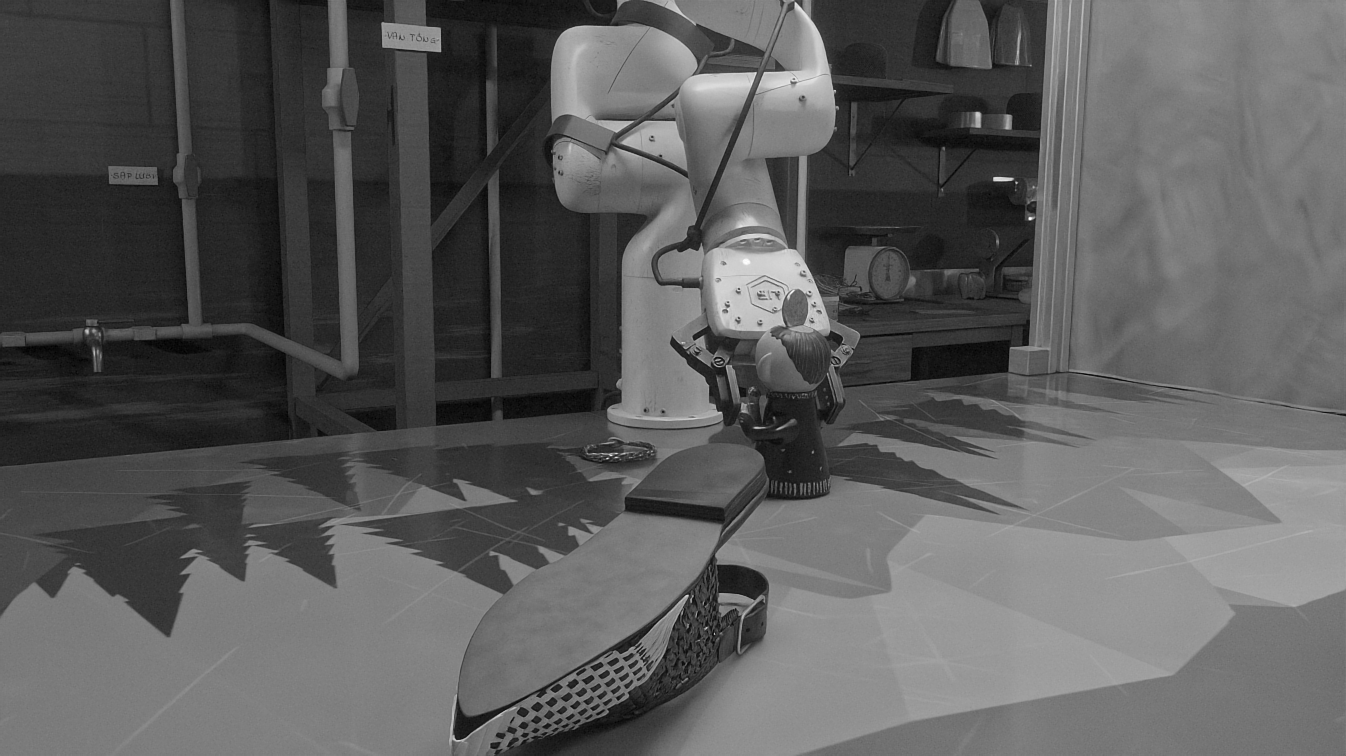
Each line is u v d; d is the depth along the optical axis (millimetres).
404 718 495
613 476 945
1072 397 1365
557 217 2786
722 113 956
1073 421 1209
